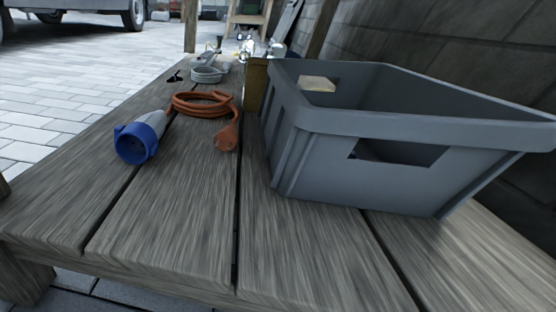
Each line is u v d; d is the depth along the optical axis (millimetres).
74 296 368
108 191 289
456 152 222
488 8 467
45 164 330
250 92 515
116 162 343
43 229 237
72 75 1450
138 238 232
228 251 224
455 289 207
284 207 279
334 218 268
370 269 217
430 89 313
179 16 8428
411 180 247
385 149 364
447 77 510
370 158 375
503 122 198
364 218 281
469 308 195
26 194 278
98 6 2706
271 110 396
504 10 440
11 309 357
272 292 194
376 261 225
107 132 422
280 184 288
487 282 215
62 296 367
